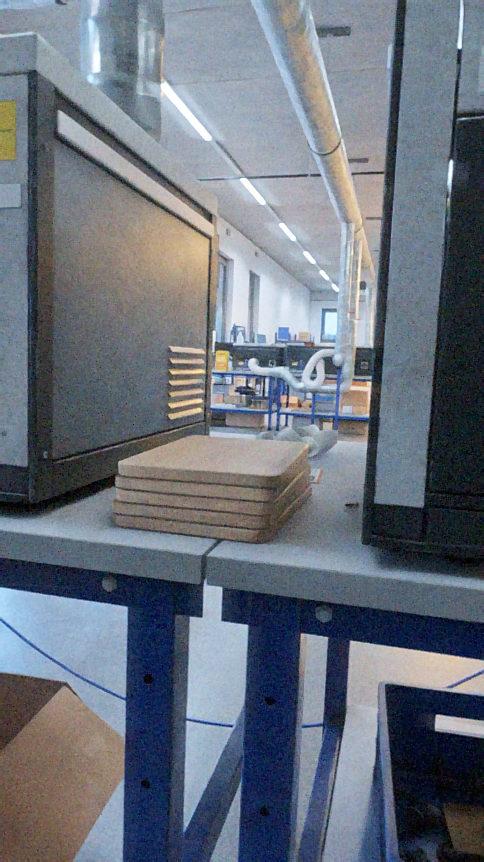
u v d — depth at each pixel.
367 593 0.454
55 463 0.588
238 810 1.364
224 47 4.981
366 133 6.704
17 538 0.527
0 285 0.546
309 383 8.466
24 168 0.529
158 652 0.528
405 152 0.436
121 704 1.761
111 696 1.800
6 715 1.252
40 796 0.986
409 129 0.434
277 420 8.955
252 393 11.425
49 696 1.227
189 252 0.910
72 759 1.083
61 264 0.578
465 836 0.875
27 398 0.551
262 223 11.260
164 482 0.535
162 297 0.821
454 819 0.907
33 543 0.523
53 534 0.523
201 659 2.044
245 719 0.513
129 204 0.708
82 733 1.145
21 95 0.523
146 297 0.771
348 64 5.179
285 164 7.860
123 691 1.829
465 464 0.446
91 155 0.609
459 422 0.445
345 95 5.775
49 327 0.562
